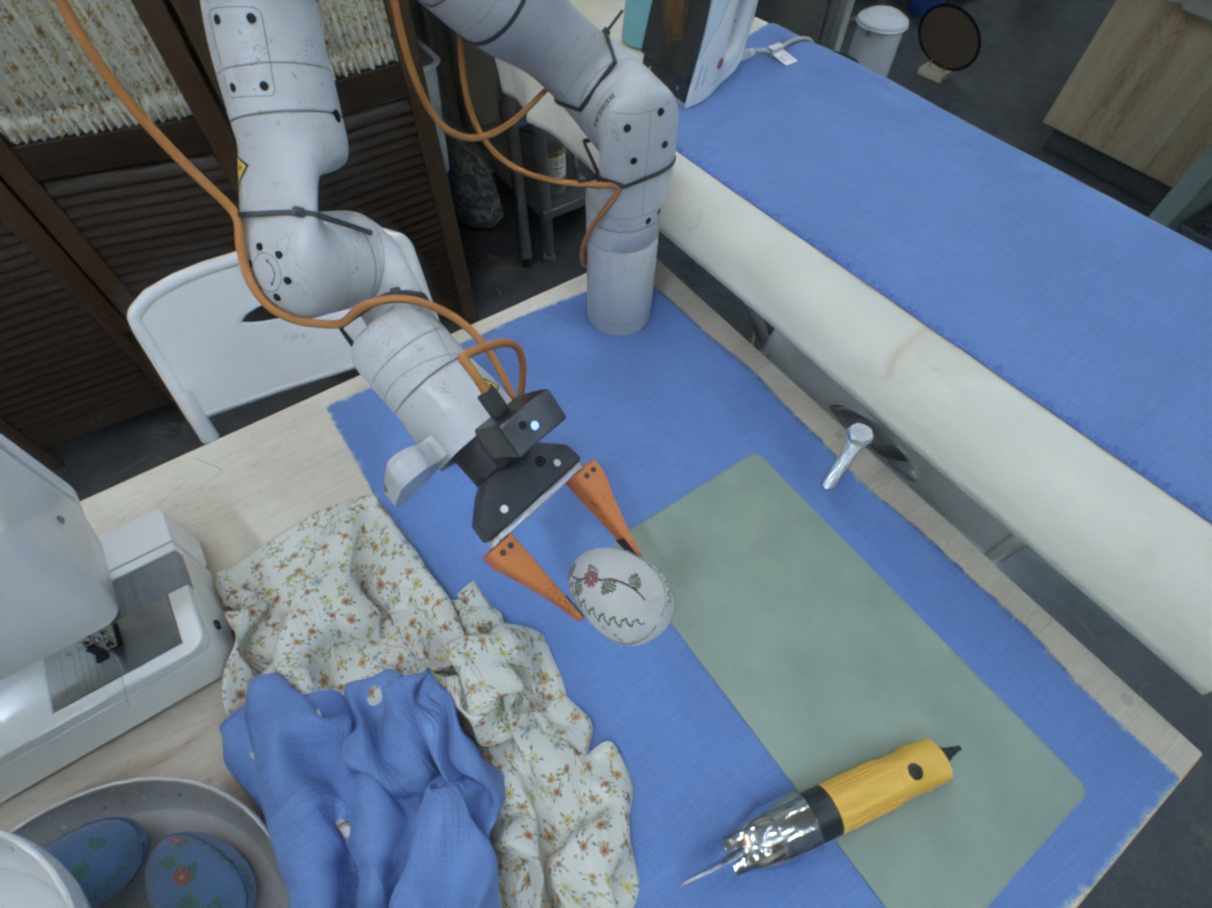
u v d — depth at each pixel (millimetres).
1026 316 671
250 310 930
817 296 691
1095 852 534
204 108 1133
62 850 477
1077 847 536
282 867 469
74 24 320
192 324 904
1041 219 766
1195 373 628
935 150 848
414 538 693
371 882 475
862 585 665
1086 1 3243
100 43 1024
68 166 1137
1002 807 551
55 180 1161
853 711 594
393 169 1420
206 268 883
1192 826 1184
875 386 652
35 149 1100
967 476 605
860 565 677
